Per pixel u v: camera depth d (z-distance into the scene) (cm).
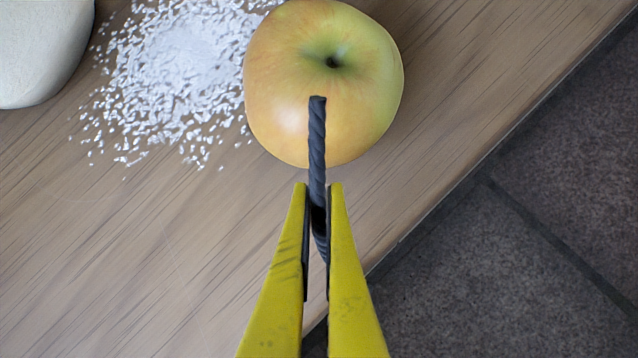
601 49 116.7
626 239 108.6
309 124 15.9
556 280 108.9
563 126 114.5
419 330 110.8
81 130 28.3
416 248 114.1
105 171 27.7
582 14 25.7
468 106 25.7
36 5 24.6
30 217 27.8
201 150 27.2
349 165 25.9
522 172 113.9
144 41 28.8
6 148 28.8
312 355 113.0
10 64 24.5
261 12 28.2
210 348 25.2
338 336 13.4
